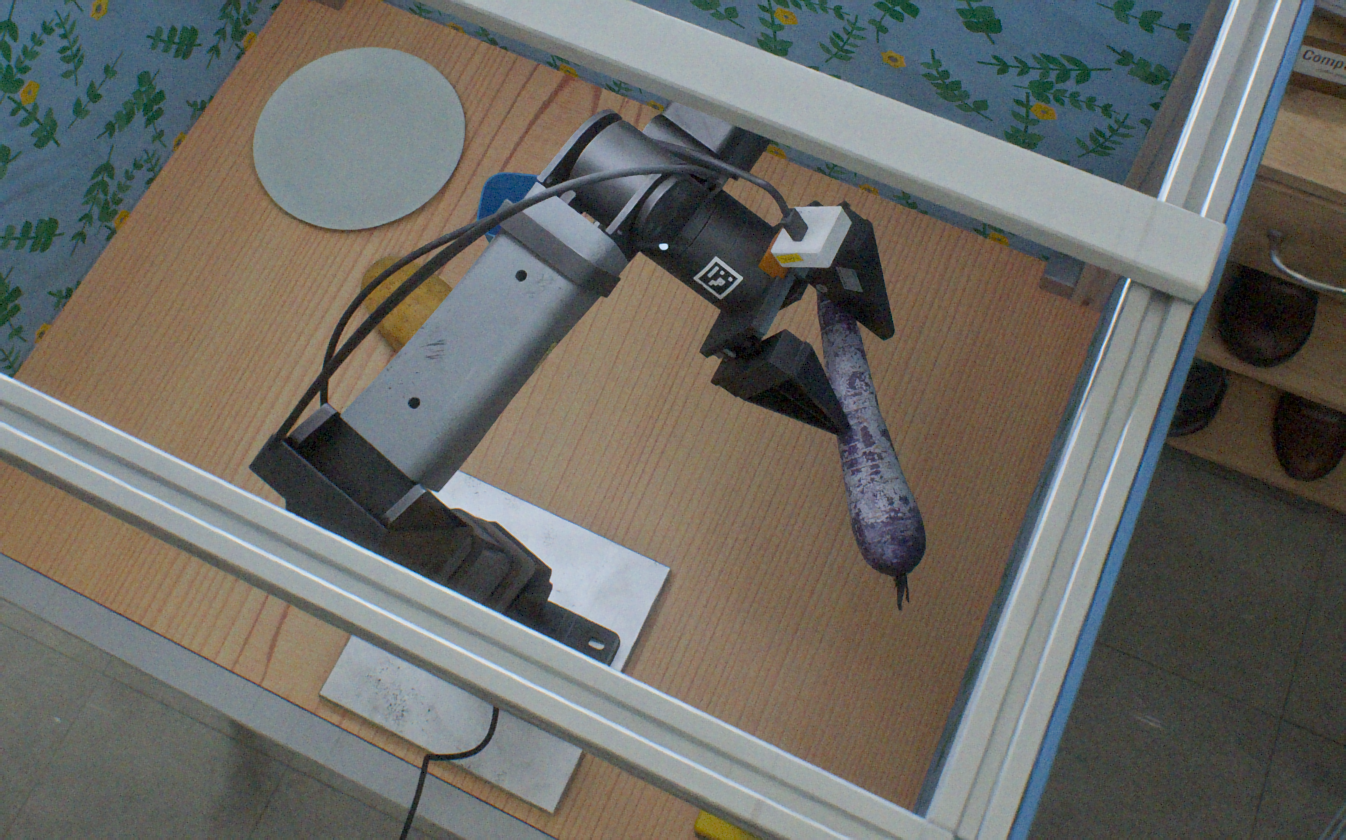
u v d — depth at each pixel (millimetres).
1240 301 1946
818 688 1234
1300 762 2068
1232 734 2087
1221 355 1958
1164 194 716
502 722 1214
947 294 1393
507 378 845
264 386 1367
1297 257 1660
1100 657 2139
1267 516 2226
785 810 595
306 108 1492
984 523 1294
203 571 1291
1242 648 2140
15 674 2164
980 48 1184
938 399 1346
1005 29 1151
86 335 1395
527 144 1477
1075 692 612
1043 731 606
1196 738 2086
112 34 1320
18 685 2157
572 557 1274
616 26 748
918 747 1211
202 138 1489
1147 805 2048
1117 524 644
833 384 1021
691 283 960
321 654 1256
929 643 1249
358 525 813
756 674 1241
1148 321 693
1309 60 1558
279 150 1468
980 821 597
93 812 2076
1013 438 1328
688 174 886
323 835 2056
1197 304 690
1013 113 1235
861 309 1027
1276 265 1622
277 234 1438
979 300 1389
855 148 713
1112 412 674
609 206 858
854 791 597
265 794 2082
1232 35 756
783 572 1279
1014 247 1409
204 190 1462
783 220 897
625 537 1296
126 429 1351
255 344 1386
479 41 1534
